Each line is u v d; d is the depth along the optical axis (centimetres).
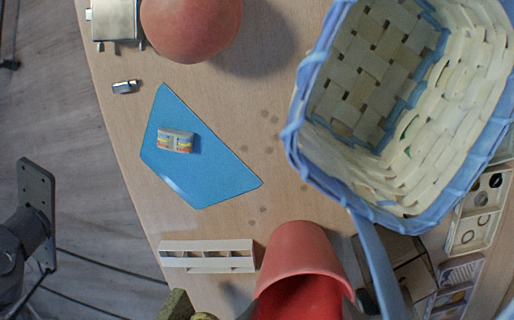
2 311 24.4
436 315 39.8
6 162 137.7
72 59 112.2
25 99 120.7
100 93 27.9
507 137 26.8
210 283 38.2
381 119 27.5
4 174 141.6
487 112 17.4
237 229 33.9
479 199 29.8
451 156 19.5
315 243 27.6
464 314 40.8
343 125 27.6
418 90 23.5
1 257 24.9
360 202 18.0
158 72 26.8
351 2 12.7
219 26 18.6
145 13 18.0
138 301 176.2
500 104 16.2
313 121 25.5
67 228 153.8
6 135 130.1
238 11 20.5
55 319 200.8
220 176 30.8
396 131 24.7
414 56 24.2
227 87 27.2
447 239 32.7
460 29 19.6
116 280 169.0
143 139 29.6
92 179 137.3
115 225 148.8
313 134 22.2
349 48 24.5
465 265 34.8
